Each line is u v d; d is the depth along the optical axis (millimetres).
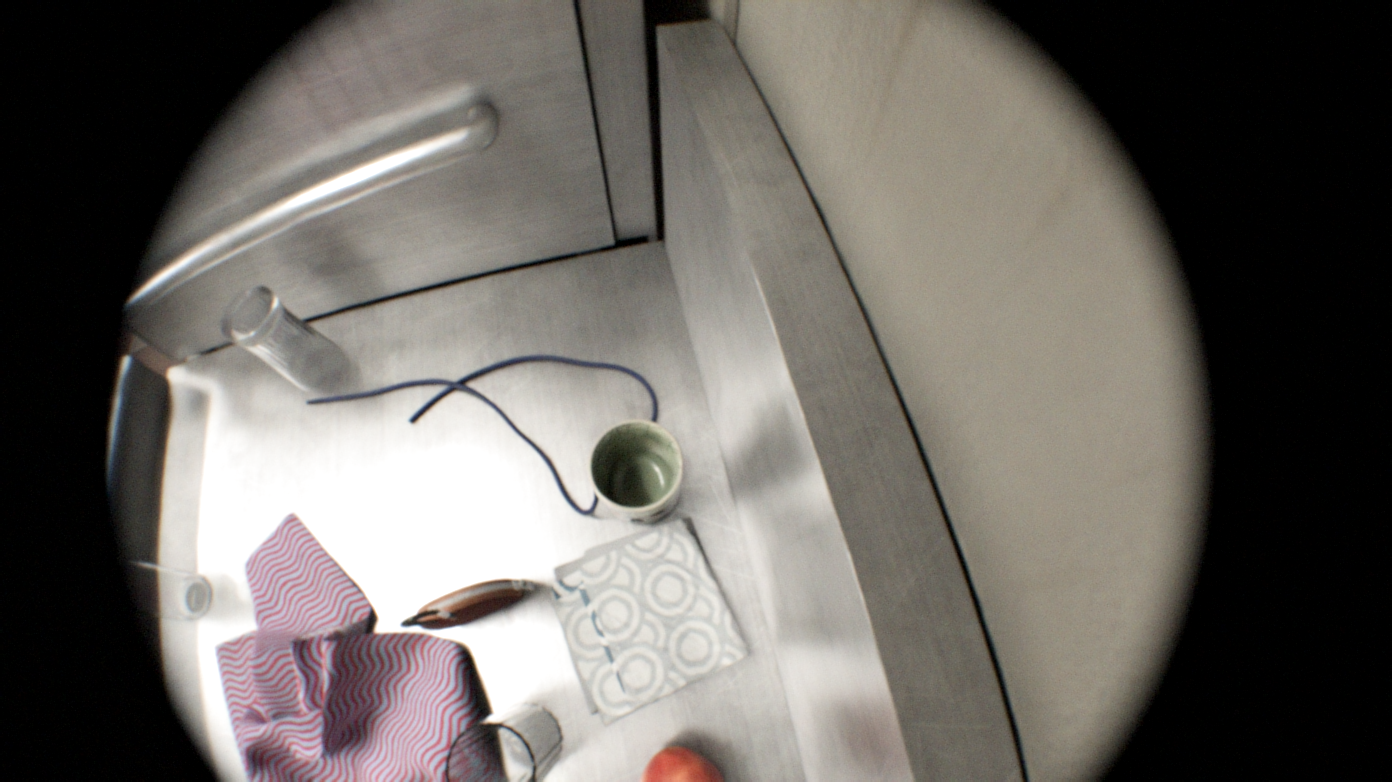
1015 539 166
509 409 503
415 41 307
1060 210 118
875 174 204
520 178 447
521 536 459
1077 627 140
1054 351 133
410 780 368
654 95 686
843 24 190
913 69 158
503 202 469
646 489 453
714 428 488
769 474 306
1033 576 160
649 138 445
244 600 446
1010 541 169
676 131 353
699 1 370
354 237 460
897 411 221
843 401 224
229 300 483
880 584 197
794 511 268
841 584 216
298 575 449
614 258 561
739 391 340
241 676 419
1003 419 162
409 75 330
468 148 365
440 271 537
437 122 373
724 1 316
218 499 482
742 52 314
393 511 471
